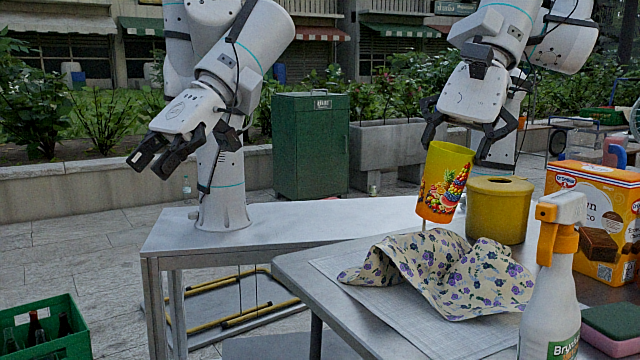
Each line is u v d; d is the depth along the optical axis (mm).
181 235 1224
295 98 3532
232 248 1153
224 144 848
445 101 792
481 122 766
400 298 729
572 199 473
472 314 652
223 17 828
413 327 650
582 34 849
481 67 754
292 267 846
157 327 1169
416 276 692
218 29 840
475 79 782
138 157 777
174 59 1148
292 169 3697
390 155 4180
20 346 1769
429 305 707
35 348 1492
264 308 2121
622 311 634
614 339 581
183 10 1122
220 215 1247
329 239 1193
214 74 791
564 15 869
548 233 468
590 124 5346
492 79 773
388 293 743
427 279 758
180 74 1152
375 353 597
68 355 1556
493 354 593
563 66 883
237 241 1181
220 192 1236
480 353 592
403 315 680
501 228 937
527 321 506
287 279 815
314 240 1186
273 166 4025
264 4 845
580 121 5359
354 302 721
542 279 508
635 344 590
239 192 1266
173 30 1133
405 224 1304
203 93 771
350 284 776
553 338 491
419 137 4295
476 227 965
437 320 666
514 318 672
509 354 593
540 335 495
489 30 759
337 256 890
